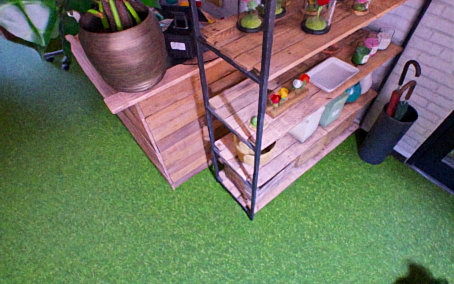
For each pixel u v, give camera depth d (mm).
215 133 1744
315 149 1802
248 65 818
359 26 963
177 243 1617
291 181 1754
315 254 1556
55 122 2316
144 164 2009
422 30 1416
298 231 1644
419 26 1417
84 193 1865
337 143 1946
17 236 1681
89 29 1004
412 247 1570
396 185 1827
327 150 1908
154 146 1432
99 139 2167
